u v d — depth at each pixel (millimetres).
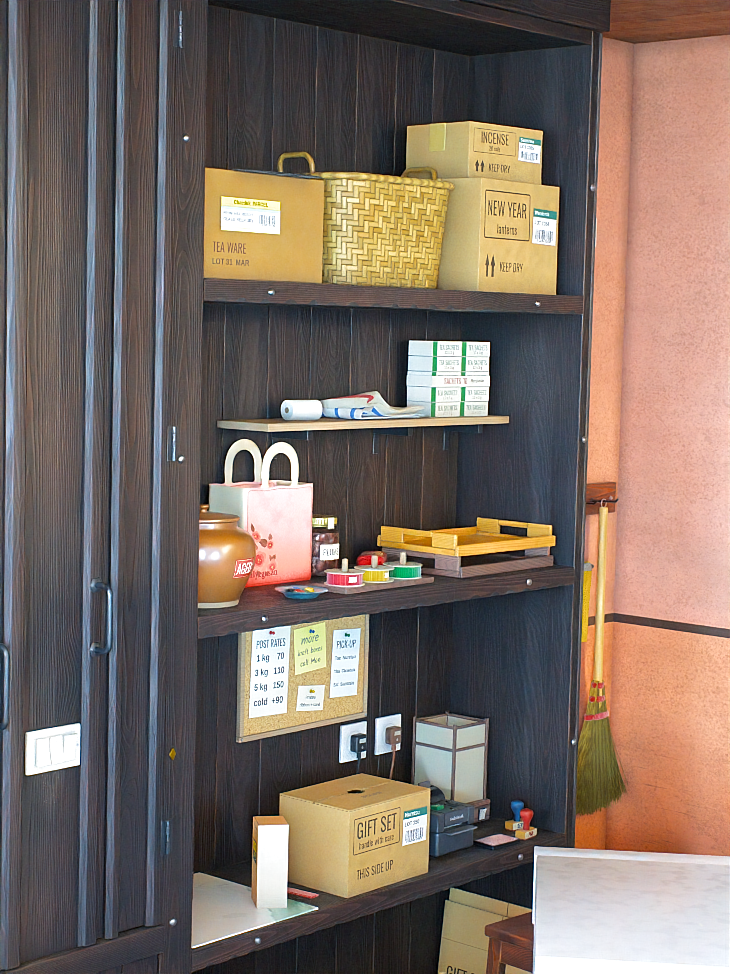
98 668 3256
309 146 4068
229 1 3773
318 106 4080
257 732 4066
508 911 4476
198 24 3341
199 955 3512
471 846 4245
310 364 4121
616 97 4929
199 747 3955
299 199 3592
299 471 4119
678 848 4995
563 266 4299
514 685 4445
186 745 3448
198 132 3359
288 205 3571
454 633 4557
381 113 4232
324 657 4206
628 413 5034
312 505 4158
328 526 4027
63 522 3196
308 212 3613
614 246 4973
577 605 4337
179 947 3472
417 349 4287
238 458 3977
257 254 3519
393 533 4189
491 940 4045
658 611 5001
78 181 3166
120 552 3273
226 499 3862
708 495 4886
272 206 3537
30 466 3135
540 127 4323
